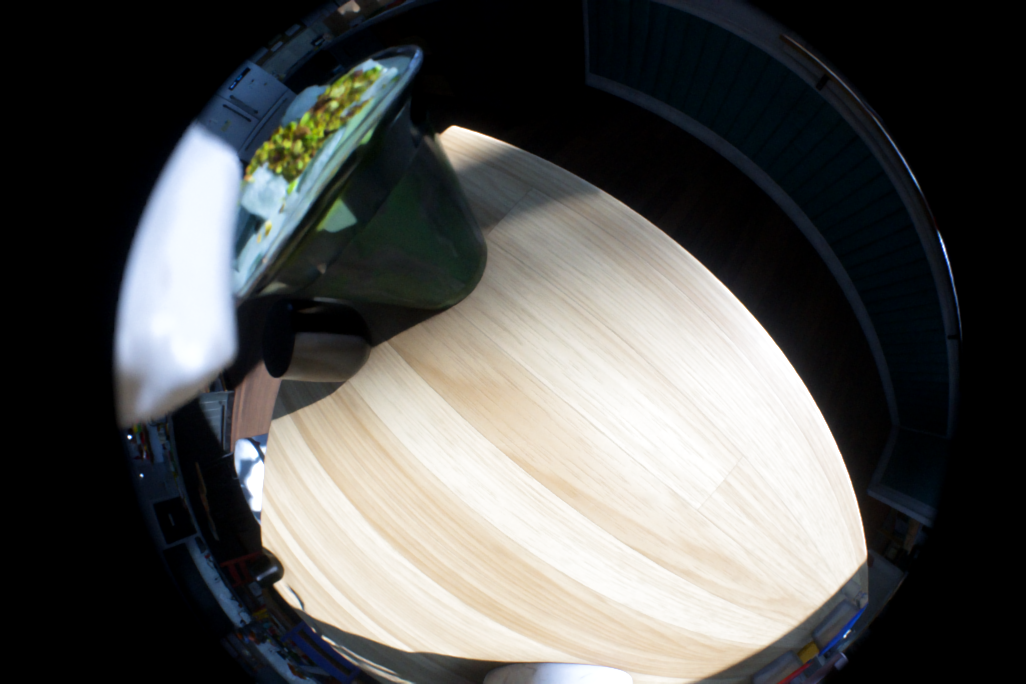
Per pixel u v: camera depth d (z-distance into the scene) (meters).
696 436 0.132
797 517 0.119
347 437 0.162
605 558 0.140
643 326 0.136
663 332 0.134
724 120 0.650
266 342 0.088
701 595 0.130
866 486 0.705
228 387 1.350
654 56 0.516
